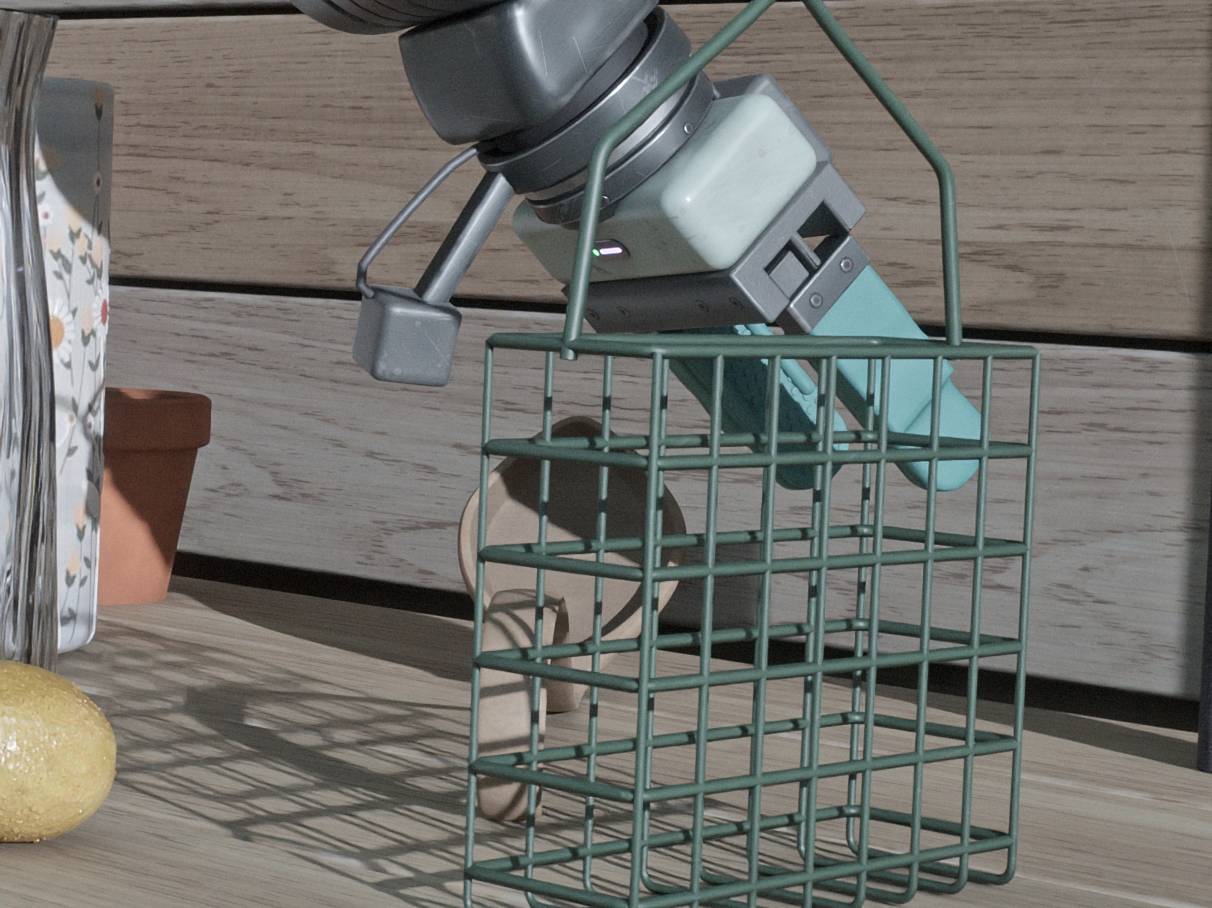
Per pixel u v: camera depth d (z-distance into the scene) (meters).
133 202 1.483
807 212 0.942
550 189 0.946
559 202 0.948
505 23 0.913
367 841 0.805
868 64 0.752
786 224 0.938
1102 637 1.129
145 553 1.280
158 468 1.274
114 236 1.493
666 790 0.683
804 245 0.941
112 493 1.266
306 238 1.404
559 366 1.303
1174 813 0.893
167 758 0.917
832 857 0.809
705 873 0.765
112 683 1.061
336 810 0.846
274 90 1.417
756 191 0.933
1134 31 1.117
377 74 1.373
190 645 1.164
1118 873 0.803
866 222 1.197
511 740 0.823
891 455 0.729
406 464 1.363
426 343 0.938
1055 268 1.140
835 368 0.713
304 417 1.406
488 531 1.111
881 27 1.191
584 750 0.735
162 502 1.281
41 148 1.090
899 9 1.185
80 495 1.116
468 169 1.337
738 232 0.929
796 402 1.033
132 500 1.270
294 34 1.408
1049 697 1.188
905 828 0.853
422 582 1.358
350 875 0.762
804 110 1.216
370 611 1.289
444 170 0.946
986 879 0.779
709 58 0.713
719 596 1.247
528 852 0.725
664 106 0.938
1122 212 1.121
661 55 0.935
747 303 0.935
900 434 0.797
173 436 1.271
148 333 1.477
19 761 0.763
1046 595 1.144
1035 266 1.146
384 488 1.373
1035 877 0.799
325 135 1.395
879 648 1.195
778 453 0.703
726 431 1.034
